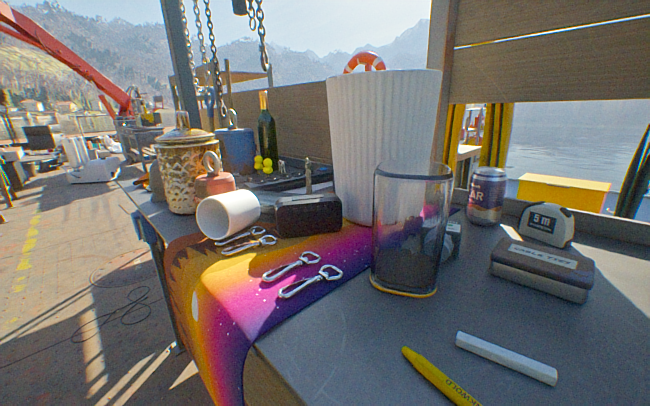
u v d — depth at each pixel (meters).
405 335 0.314
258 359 0.939
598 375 0.261
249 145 1.070
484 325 0.323
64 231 2.679
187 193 0.677
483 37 0.674
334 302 0.370
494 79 0.679
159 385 1.138
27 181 4.801
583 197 1.940
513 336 0.307
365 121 0.495
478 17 0.672
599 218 0.509
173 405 1.059
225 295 0.383
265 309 0.355
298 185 0.868
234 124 1.056
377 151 0.508
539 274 0.368
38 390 1.137
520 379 0.260
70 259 2.157
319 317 0.345
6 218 3.084
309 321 0.339
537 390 0.249
